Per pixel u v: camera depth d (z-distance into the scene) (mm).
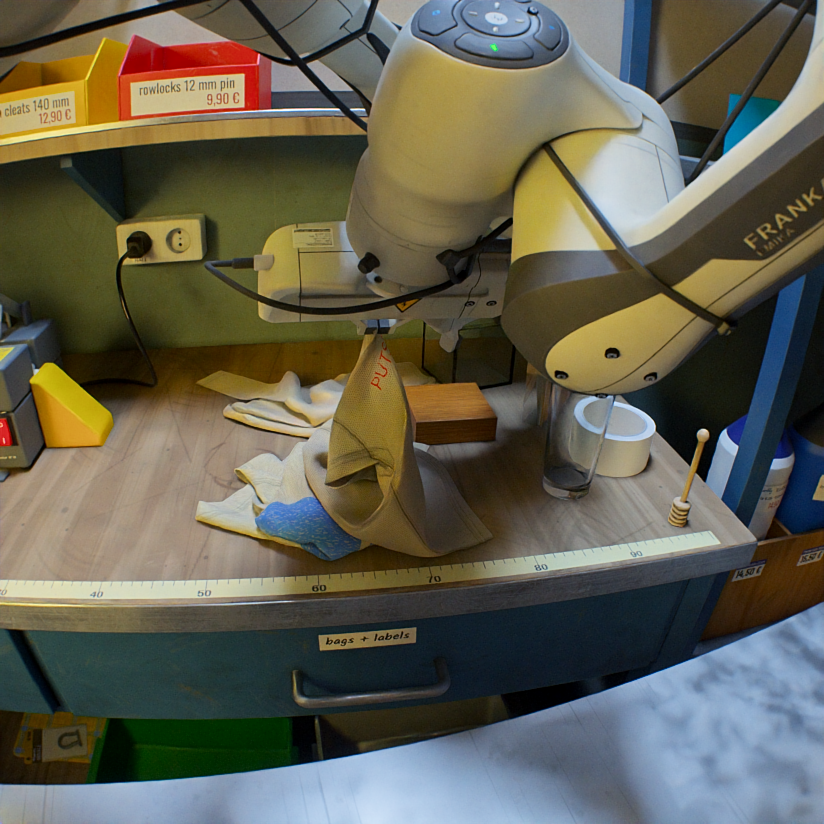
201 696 542
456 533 575
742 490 675
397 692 526
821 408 800
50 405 647
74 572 490
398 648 549
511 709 1200
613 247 239
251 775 385
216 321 972
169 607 472
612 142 268
